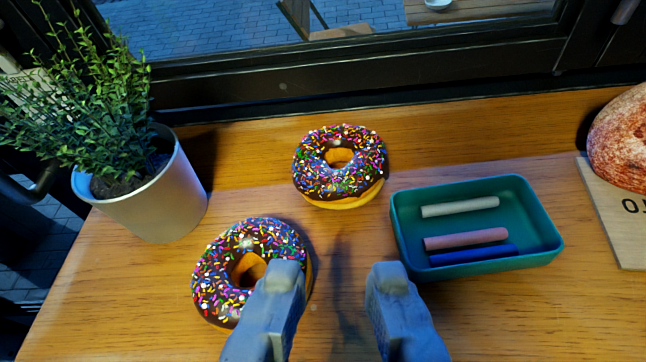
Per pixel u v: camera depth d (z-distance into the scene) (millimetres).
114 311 314
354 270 309
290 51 398
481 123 402
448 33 380
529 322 264
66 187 606
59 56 394
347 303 292
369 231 332
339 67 400
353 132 353
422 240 309
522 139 379
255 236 294
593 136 329
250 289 265
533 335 259
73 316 316
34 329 313
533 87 429
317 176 325
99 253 356
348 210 350
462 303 280
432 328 133
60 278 343
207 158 424
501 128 393
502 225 315
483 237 298
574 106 400
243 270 304
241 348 124
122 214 297
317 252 325
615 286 272
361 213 346
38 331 311
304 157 343
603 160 320
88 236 372
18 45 378
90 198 292
